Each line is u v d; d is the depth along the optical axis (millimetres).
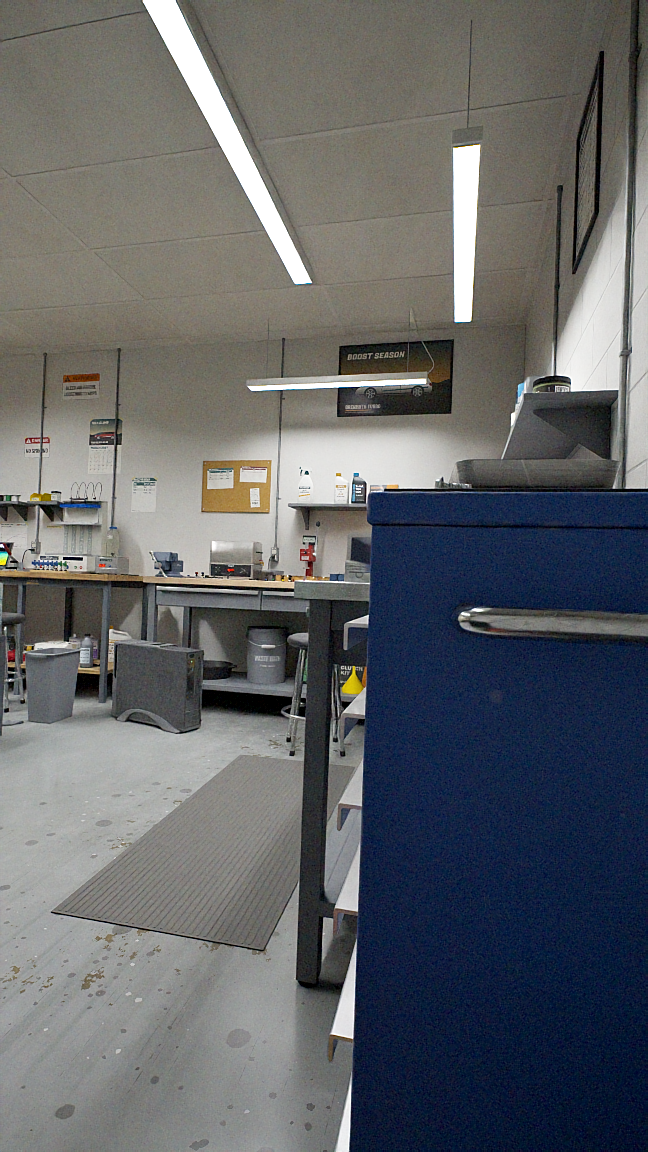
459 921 449
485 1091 442
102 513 4562
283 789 2566
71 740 3198
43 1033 1173
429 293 3712
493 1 1842
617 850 424
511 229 3015
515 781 441
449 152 2493
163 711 3491
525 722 440
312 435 4426
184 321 4258
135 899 1659
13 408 5053
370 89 2189
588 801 429
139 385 4774
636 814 422
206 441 4627
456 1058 447
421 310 3947
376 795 465
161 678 3507
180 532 4664
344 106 2272
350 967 596
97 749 3054
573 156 2412
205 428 4631
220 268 3504
